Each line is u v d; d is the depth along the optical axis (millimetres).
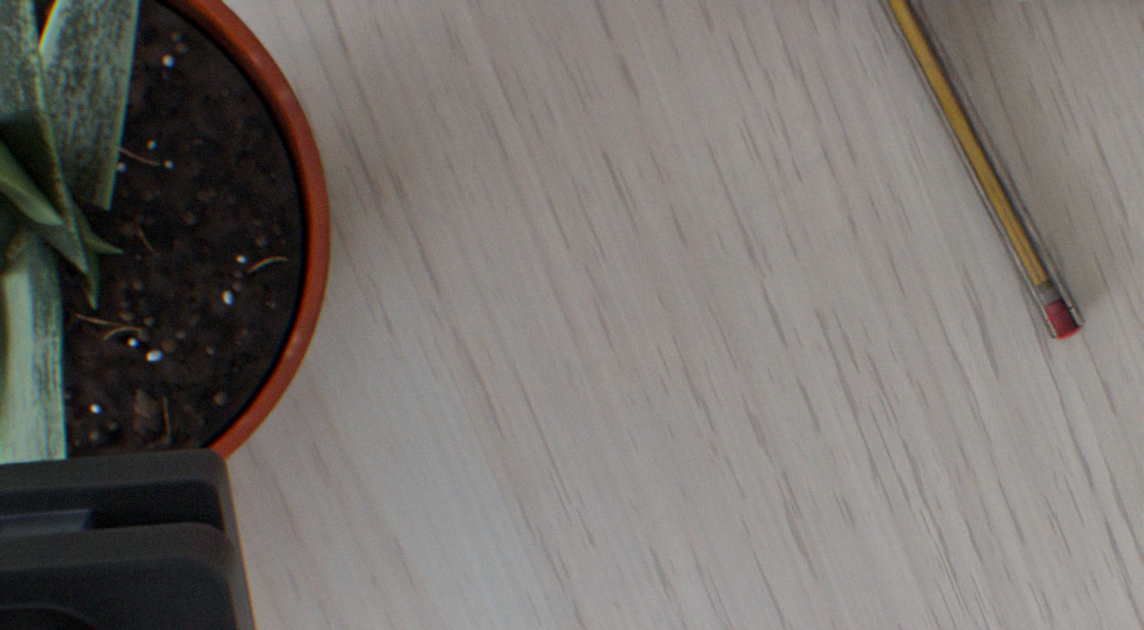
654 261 388
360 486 378
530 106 382
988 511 401
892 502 398
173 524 201
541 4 382
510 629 383
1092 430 405
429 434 380
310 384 375
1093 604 406
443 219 380
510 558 383
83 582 195
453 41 379
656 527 388
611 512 387
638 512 388
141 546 197
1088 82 404
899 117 396
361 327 377
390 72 377
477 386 381
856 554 396
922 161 397
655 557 389
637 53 386
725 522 391
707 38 389
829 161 394
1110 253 405
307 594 376
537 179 383
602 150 385
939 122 398
